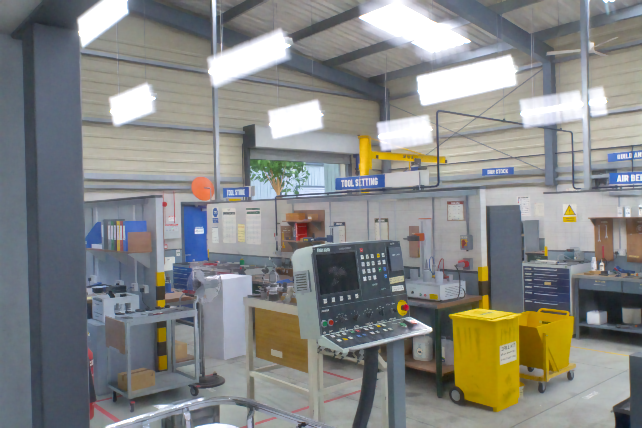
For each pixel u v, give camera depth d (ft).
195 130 38.163
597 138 36.208
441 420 15.849
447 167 45.118
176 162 37.253
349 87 46.663
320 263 9.686
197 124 38.286
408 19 36.946
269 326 12.527
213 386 19.412
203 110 38.638
